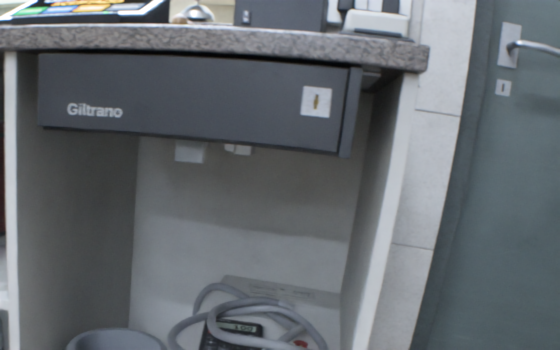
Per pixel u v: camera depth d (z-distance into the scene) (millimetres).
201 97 631
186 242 1264
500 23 958
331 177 1102
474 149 1070
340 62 560
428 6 933
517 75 983
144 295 1349
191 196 1221
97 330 1044
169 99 645
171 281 1312
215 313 927
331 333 961
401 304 1160
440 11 928
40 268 890
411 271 1129
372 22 600
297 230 1166
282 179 1139
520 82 985
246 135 629
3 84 1278
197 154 699
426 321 1180
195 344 884
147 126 666
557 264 1081
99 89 669
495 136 1044
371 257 650
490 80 1008
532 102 990
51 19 717
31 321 894
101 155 1036
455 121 993
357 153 1067
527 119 1006
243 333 888
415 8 943
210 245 1247
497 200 1088
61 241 945
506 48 969
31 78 749
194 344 883
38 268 884
